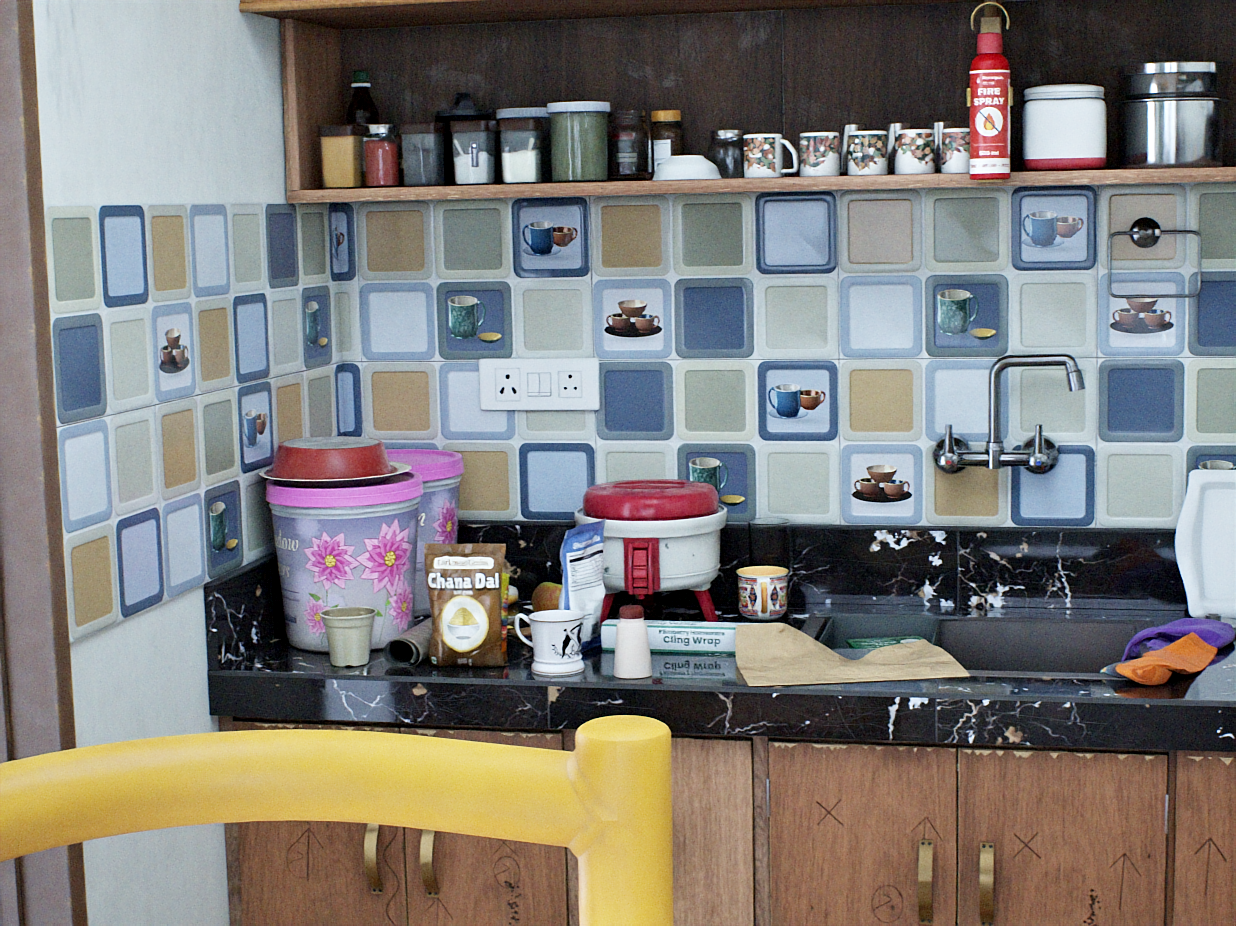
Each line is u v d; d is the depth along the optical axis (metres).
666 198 3.596
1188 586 3.421
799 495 3.616
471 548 3.162
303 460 3.276
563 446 3.700
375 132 3.464
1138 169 3.172
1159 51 3.376
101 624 2.822
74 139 2.746
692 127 3.569
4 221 2.617
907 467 3.566
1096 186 3.429
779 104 3.530
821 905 3.041
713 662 3.168
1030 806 2.950
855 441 3.579
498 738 3.121
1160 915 2.929
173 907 3.071
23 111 2.592
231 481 3.266
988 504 3.543
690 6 3.416
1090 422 3.484
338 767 1.697
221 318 3.226
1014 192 3.460
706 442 3.641
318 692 3.151
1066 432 3.496
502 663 3.169
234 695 3.184
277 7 3.279
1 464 2.665
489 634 3.150
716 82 3.549
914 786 2.985
